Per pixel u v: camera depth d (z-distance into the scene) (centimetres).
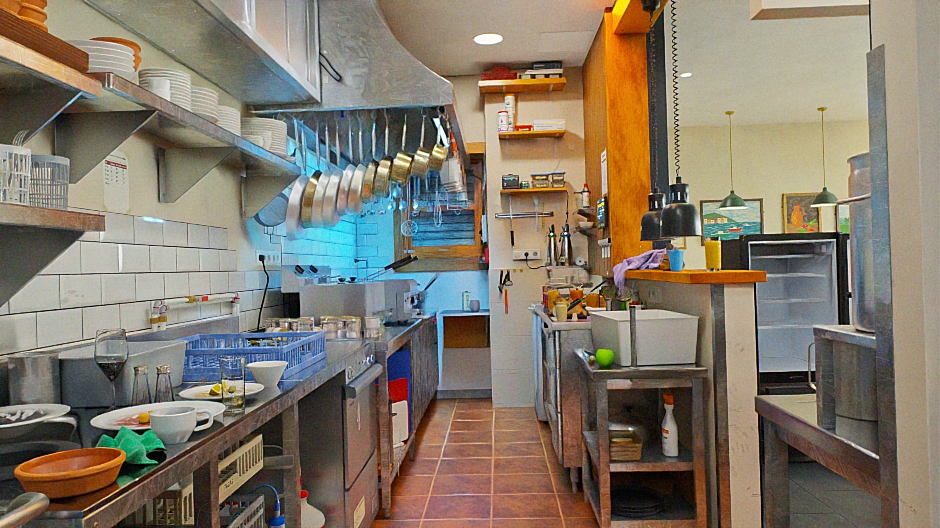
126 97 181.5
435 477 375.7
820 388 122.8
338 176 339.1
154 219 247.9
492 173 560.8
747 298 264.9
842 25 477.9
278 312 384.1
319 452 253.0
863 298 110.9
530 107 559.4
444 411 547.1
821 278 397.4
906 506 90.6
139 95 185.1
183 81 217.0
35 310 182.8
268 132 293.2
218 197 307.2
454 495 345.4
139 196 238.9
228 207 318.4
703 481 269.2
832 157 817.6
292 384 191.3
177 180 255.6
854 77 618.5
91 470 98.7
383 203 604.3
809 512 308.1
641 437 301.9
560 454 338.8
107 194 219.0
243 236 336.2
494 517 313.2
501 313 556.1
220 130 239.4
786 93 671.3
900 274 90.4
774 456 148.1
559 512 317.3
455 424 500.7
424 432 479.2
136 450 113.1
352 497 257.7
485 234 570.0
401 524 308.1
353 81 343.5
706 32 484.2
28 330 179.4
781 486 148.0
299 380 198.0
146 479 109.2
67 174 160.2
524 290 555.5
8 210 134.0
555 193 558.8
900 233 90.2
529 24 457.7
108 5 212.9
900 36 88.9
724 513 264.7
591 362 290.6
